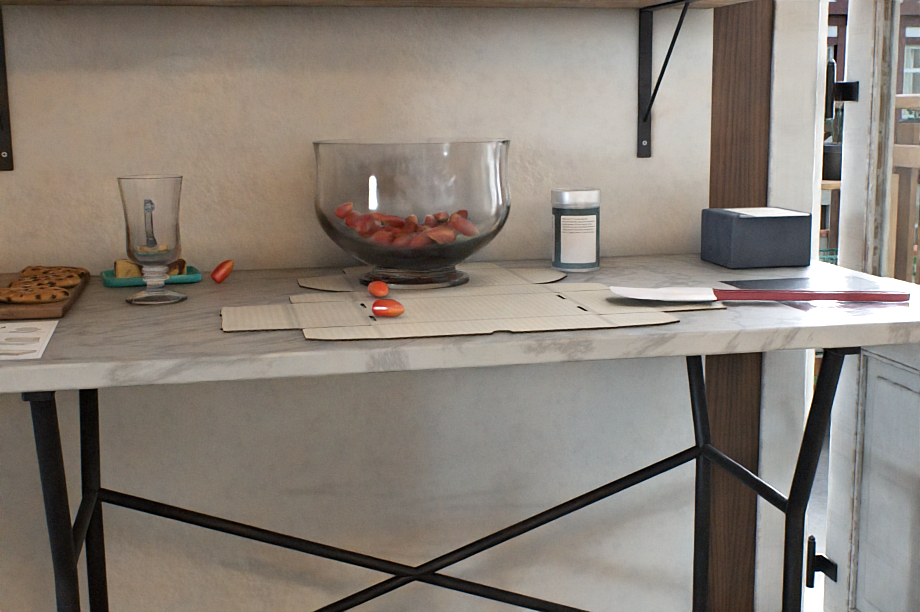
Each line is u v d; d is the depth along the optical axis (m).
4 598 1.714
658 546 1.911
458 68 1.721
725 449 1.905
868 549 1.821
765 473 1.915
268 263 1.712
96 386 1.102
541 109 1.755
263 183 1.692
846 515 1.870
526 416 1.829
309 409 1.759
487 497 1.838
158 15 1.626
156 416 1.715
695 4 1.694
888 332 1.258
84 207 1.648
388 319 1.284
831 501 1.915
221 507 1.756
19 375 1.086
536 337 1.193
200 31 1.641
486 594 1.682
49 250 1.648
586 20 1.747
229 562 1.772
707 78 1.799
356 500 1.796
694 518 1.737
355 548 1.809
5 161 1.611
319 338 1.184
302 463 1.770
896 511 1.739
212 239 1.690
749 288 1.487
